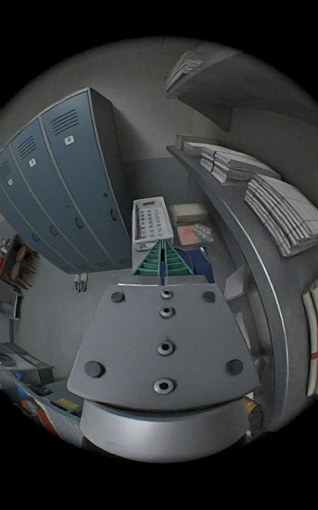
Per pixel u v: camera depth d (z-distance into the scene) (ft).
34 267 5.258
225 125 1.219
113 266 4.836
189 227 2.669
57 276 5.013
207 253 2.299
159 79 0.947
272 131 0.576
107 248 3.764
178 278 0.255
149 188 4.273
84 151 1.356
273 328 0.328
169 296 0.172
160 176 3.911
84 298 4.490
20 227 2.008
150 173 3.754
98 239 3.348
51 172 1.395
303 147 0.325
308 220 0.290
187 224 2.737
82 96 0.482
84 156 1.433
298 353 0.167
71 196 2.004
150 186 4.206
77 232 2.906
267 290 0.406
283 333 0.261
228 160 0.659
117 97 1.313
